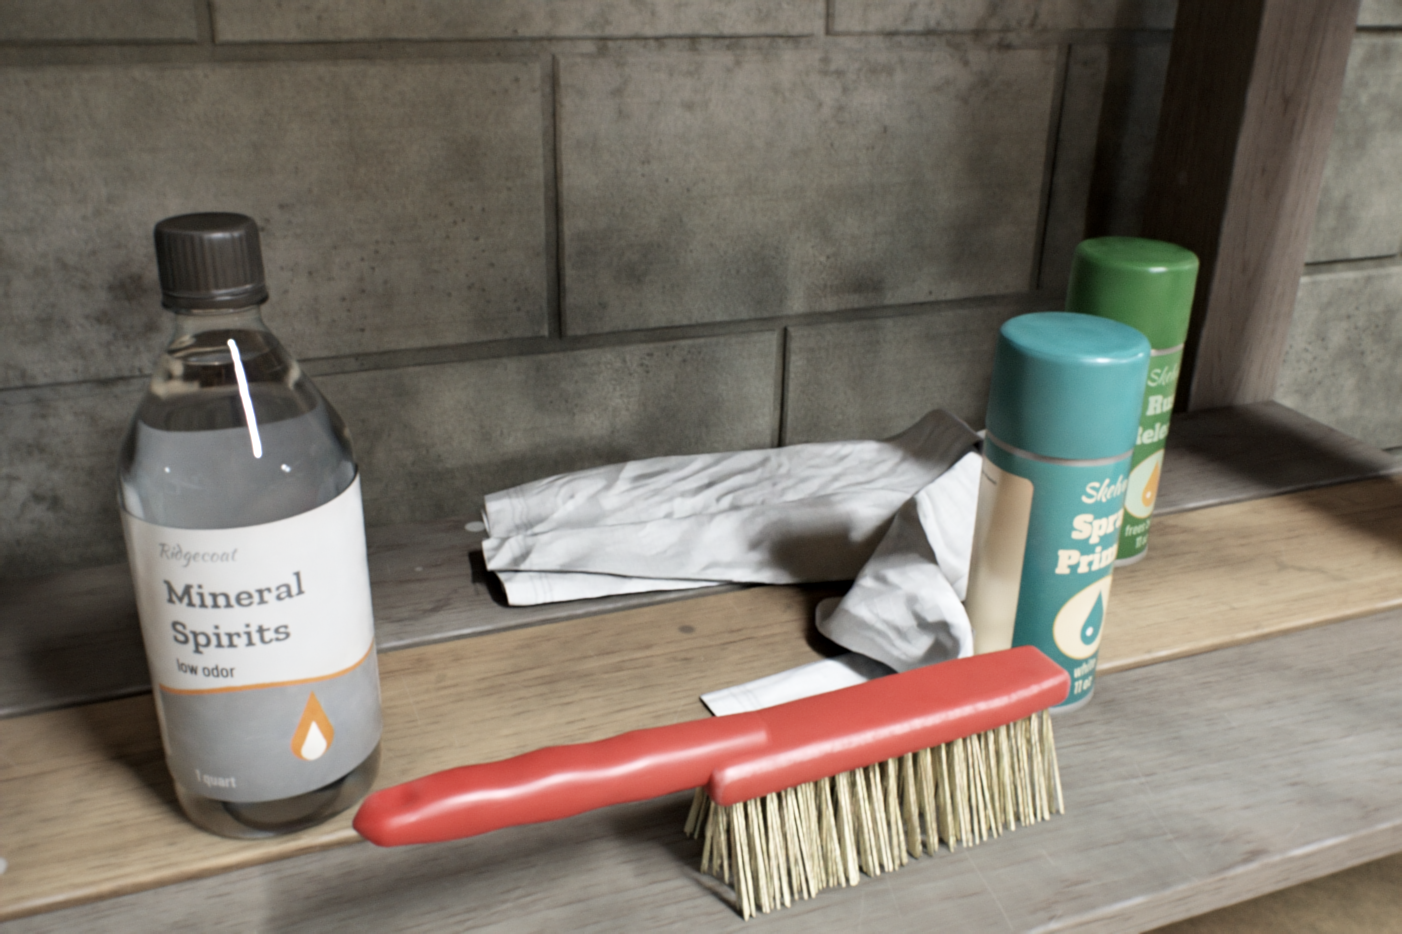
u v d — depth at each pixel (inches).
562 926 18.14
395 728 22.33
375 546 28.49
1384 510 31.46
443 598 26.46
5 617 25.38
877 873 19.17
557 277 35.30
